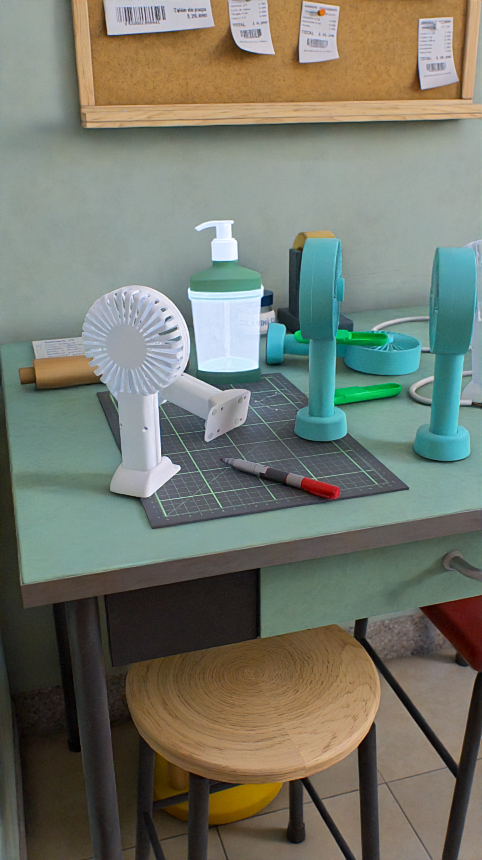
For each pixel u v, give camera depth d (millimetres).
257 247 1302
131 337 702
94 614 687
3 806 974
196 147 1220
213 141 1223
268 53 1176
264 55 1192
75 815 1341
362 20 1214
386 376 1058
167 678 968
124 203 1219
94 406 971
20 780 1365
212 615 724
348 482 763
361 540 695
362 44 1227
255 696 939
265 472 767
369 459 811
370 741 927
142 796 1125
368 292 1386
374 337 1062
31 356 1166
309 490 740
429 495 741
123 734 1511
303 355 1150
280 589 731
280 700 933
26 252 1204
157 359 699
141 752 1095
